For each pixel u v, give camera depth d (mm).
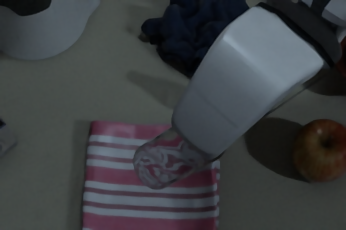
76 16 982
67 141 925
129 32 1003
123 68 975
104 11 1022
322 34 471
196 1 994
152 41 989
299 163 851
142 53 985
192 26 965
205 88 407
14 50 979
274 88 394
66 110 947
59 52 987
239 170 895
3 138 890
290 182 885
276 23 434
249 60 397
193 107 413
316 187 880
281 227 857
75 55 988
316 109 932
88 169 883
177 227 851
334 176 846
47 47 974
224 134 409
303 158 841
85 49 992
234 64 398
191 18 962
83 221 851
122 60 981
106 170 885
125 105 947
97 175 880
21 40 959
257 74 396
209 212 849
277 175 890
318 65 425
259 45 404
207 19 977
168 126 905
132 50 988
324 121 850
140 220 857
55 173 904
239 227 860
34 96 959
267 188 882
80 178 899
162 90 955
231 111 403
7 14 920
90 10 1014
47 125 938
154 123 932
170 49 953
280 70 398
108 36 1001
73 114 944
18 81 972
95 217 856
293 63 409
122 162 894
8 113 949
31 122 941
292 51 418
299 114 929
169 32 946
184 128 421
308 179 868
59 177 901
